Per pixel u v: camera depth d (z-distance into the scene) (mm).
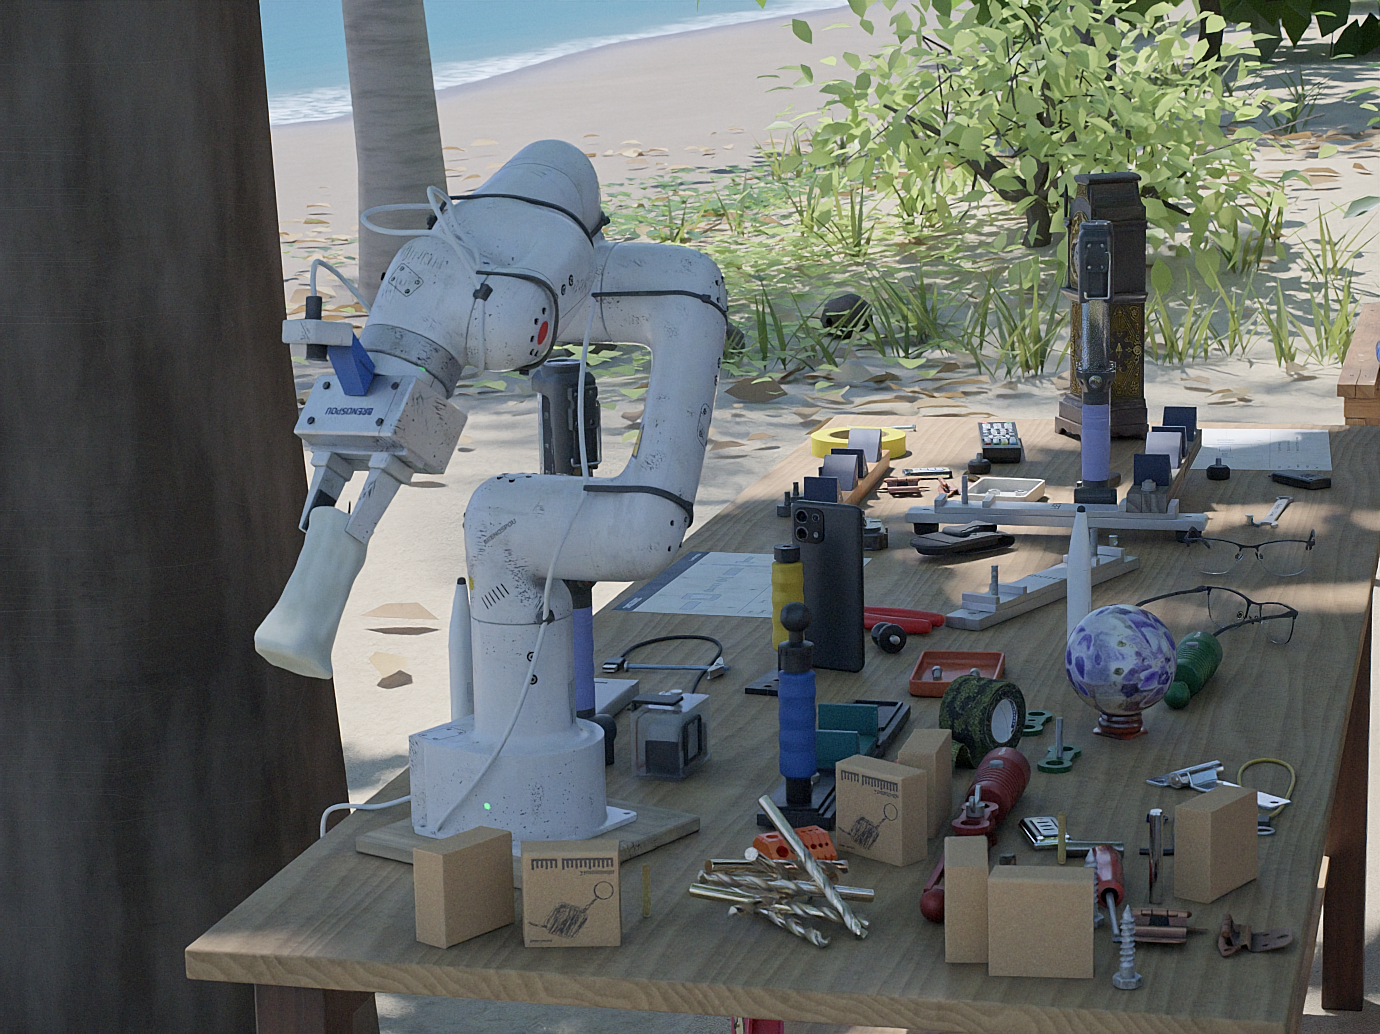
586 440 2629
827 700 2887
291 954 2231
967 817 2419
